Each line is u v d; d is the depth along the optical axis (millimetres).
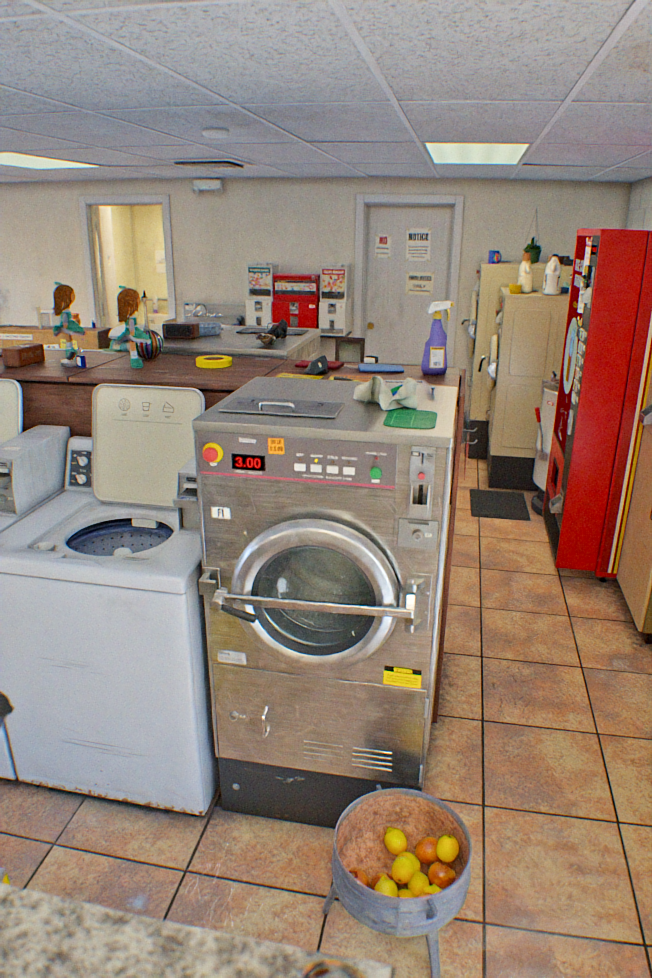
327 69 1946
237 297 6494
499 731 2628
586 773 2416
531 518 4606
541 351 4717
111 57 1806
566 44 1614
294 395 2019
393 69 1942
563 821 2212
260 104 2502
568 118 2670
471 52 1719
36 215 6564
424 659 1874
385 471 1699
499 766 2451
